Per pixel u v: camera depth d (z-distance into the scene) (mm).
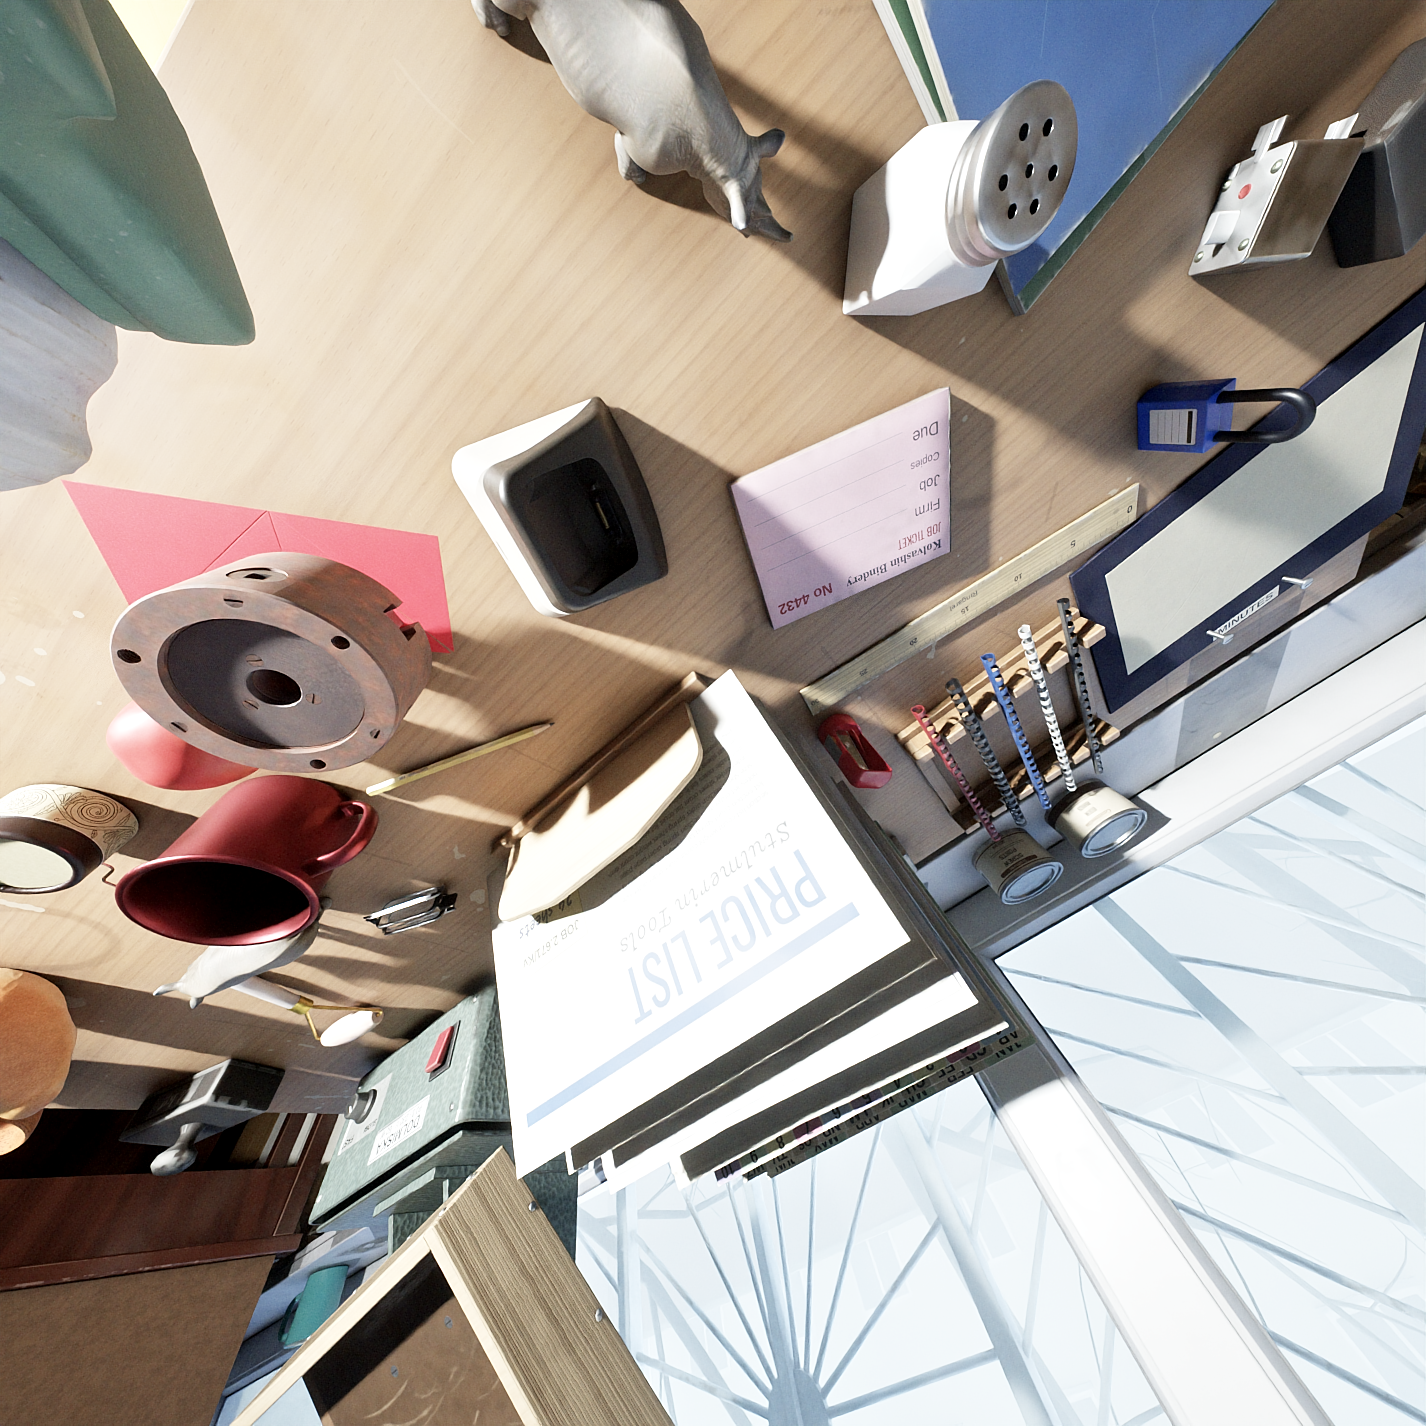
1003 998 379
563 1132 265
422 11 156
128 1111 1422
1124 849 612
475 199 182
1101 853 584
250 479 214
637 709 344
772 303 225
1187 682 509
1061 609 355
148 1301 795
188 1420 758
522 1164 271
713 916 265
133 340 181
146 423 195
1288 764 561
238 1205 934
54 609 223
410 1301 382
